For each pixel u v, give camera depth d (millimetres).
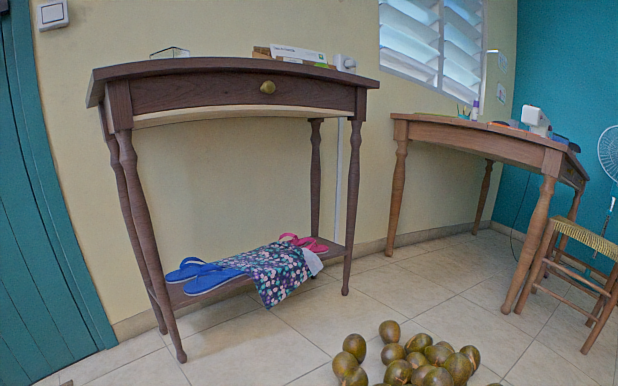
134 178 512
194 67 391
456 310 1091
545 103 1114
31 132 440
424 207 1536
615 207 1126
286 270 917
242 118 755
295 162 962
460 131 826
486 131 743
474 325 1014
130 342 1000
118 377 868
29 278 682
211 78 446
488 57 950
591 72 628
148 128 633
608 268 1405
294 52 572
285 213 1085
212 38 517
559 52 706
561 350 904
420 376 701
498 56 964
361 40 694
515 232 1998
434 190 1492
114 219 749
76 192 633
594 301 1264
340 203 1199
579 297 1277
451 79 1006
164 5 370
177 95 440
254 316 1074
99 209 704
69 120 491
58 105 443
